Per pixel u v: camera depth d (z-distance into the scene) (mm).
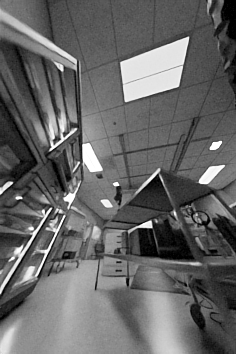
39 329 601
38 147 611
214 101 1784
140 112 1944
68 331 590
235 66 831
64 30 1232
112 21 1176
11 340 525
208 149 2611
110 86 1644
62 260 2251
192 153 2725
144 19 1165
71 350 478
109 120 2071
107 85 1635
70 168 1258
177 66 1453
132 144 2526
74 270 2411
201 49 1331
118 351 478
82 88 1669
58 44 1317
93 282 1519
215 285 214
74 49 1347
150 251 630
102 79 1578
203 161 2957
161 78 1559
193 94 1710
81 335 564
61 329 604
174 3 1088
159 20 1169
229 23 671
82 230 5171
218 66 1447
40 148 631
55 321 671
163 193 729
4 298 603
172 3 1088
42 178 721
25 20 926
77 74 897
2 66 347
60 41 1297
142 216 1210
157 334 581
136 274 2055
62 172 904
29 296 1023
